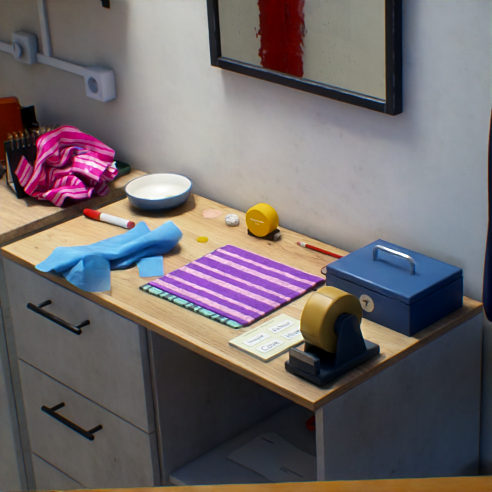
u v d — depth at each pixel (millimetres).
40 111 3302
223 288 2476
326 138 2565
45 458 2887
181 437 2578
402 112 2393
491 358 2435
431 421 2375
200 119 2836
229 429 2674
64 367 2685
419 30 2299
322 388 2150
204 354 2296
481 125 2267
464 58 2246
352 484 1677
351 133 2509
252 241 2678
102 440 2670
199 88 2803
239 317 2369
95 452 2709
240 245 2664
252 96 2685
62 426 2778
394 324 2305
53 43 3156
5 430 2994
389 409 2270
